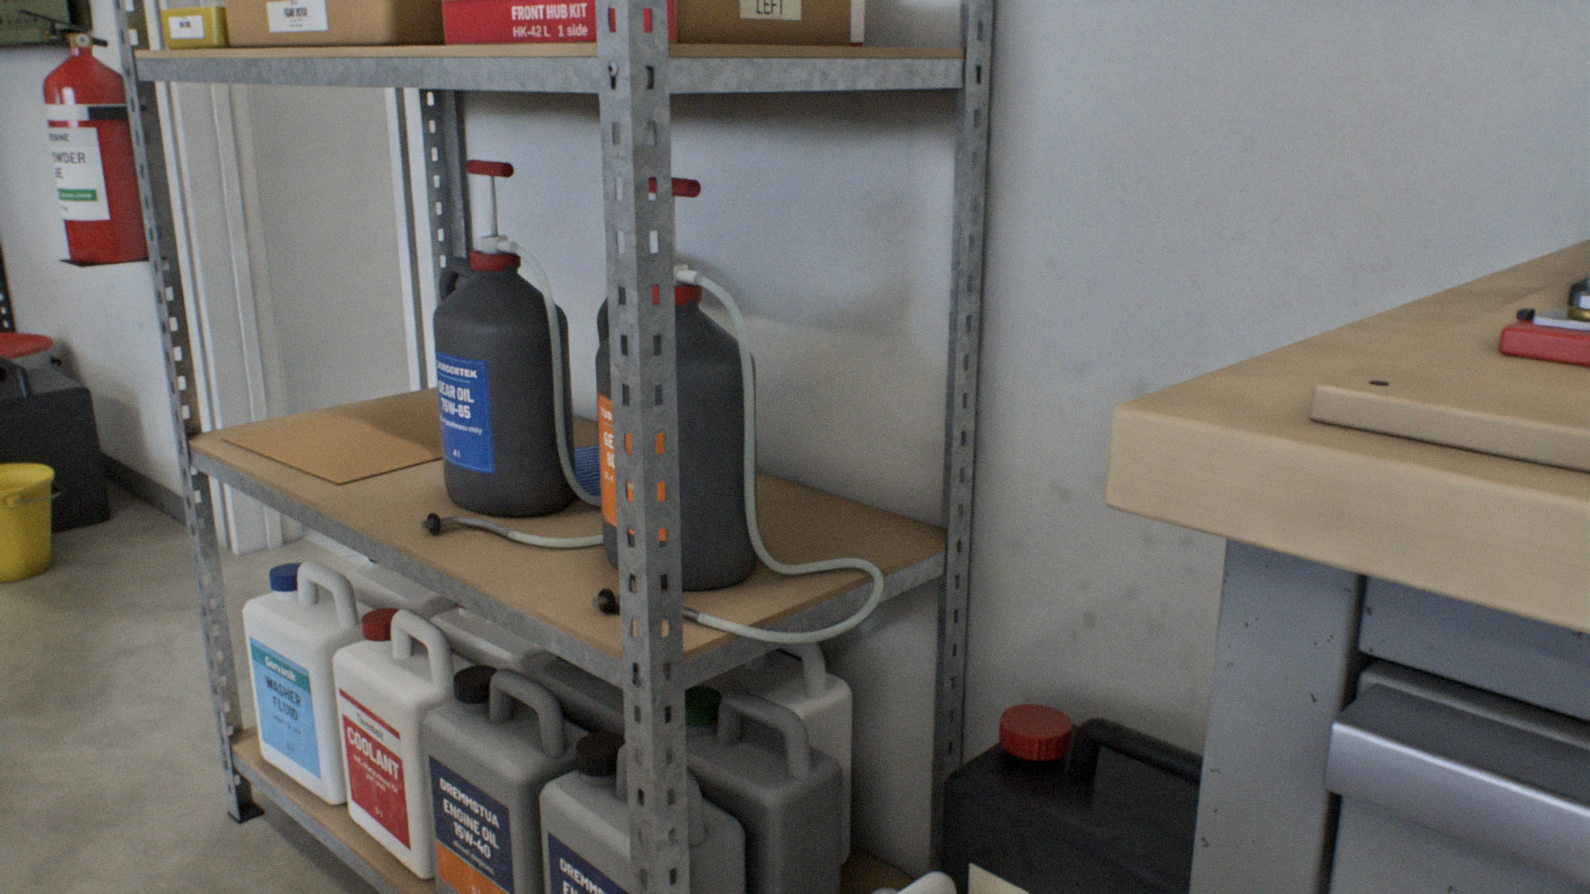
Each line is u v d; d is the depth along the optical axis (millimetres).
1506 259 916
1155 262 1107
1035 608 1274
